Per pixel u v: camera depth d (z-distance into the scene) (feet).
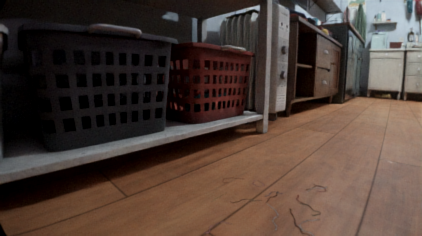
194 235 1.038
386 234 0.959
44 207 1.182
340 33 6.633
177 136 1.913
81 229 1.029
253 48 3.686
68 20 2.334
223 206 1.295
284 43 3.453
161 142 1.793
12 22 1.877
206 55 2.205
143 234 1.031
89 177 1.638
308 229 1.065
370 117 4.439
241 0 2.763
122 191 1.449
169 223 1.128
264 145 2.518
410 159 1.952
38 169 1.141
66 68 1.313
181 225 1.114
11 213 1.053
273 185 1.557
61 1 2.233
